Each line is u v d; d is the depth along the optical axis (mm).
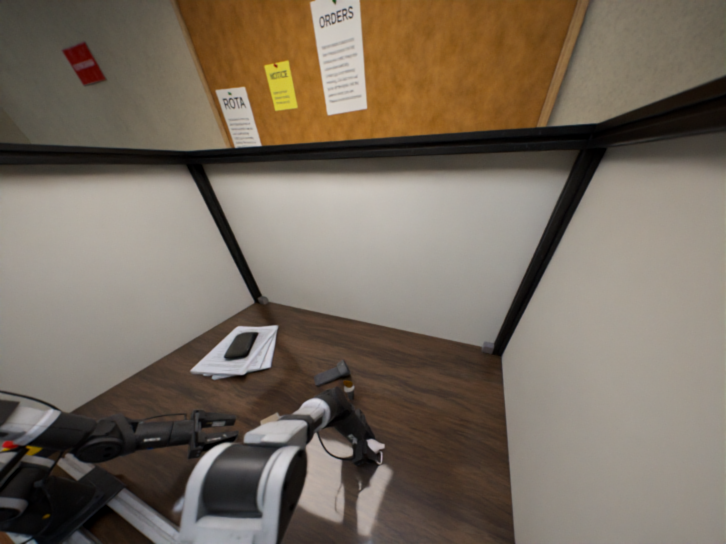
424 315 928
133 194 731
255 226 956
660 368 234
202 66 740
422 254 765
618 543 235
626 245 328
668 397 219
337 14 555
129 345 804
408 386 763
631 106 489
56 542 431
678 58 435
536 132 468
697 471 183
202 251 958
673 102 252
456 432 629
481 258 703
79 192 631
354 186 705
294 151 676
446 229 686
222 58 704
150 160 724
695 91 226
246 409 702
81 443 381
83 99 1015
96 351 731
